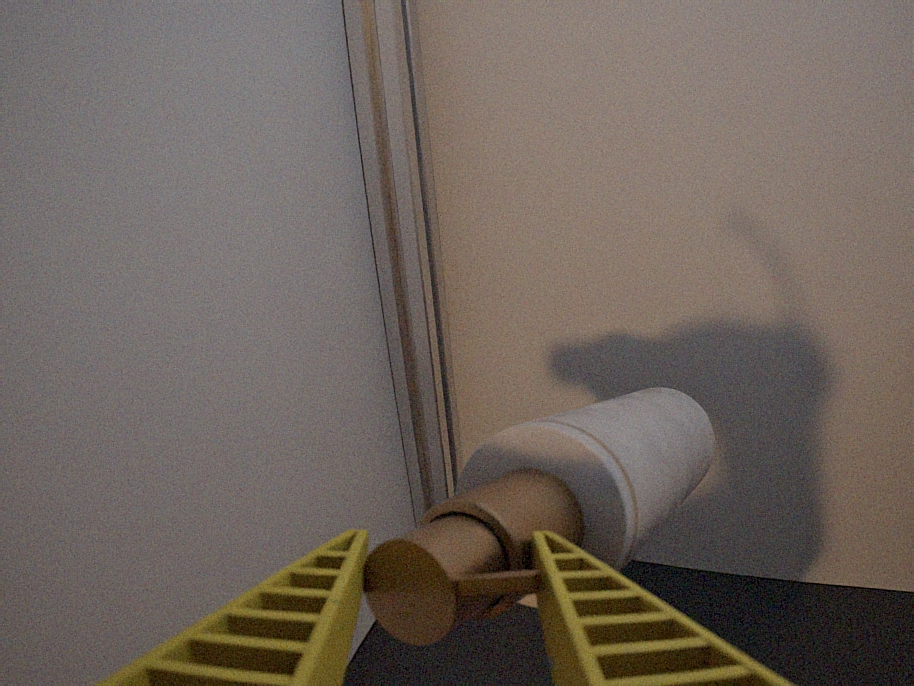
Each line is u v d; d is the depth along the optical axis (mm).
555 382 545
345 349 481
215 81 318
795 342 446
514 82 440
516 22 418
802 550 524
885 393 431
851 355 431
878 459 456
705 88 391
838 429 461
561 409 555
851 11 325
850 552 505
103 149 258
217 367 352
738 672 78
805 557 526
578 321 510
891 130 349
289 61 375
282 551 425
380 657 531
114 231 272
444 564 126
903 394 425
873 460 459
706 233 438
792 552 529
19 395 231
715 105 394
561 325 518
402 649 538
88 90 242
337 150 441
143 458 303
